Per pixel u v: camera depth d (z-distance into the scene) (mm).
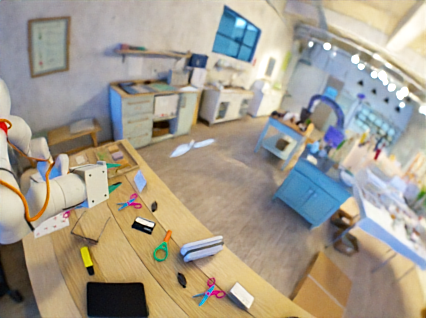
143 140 2155
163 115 2224
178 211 783
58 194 207
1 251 509
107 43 1379
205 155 2521
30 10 474
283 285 1170
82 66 1324
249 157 2813
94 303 327
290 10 2895
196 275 555
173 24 1803
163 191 858
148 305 411
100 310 317
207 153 2578
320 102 5928
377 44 1841
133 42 1609
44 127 1302
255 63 3849
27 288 475
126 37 1498
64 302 284
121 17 1272
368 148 2563
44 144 460
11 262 519
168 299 451
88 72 1426
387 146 4445
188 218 766
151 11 1463
